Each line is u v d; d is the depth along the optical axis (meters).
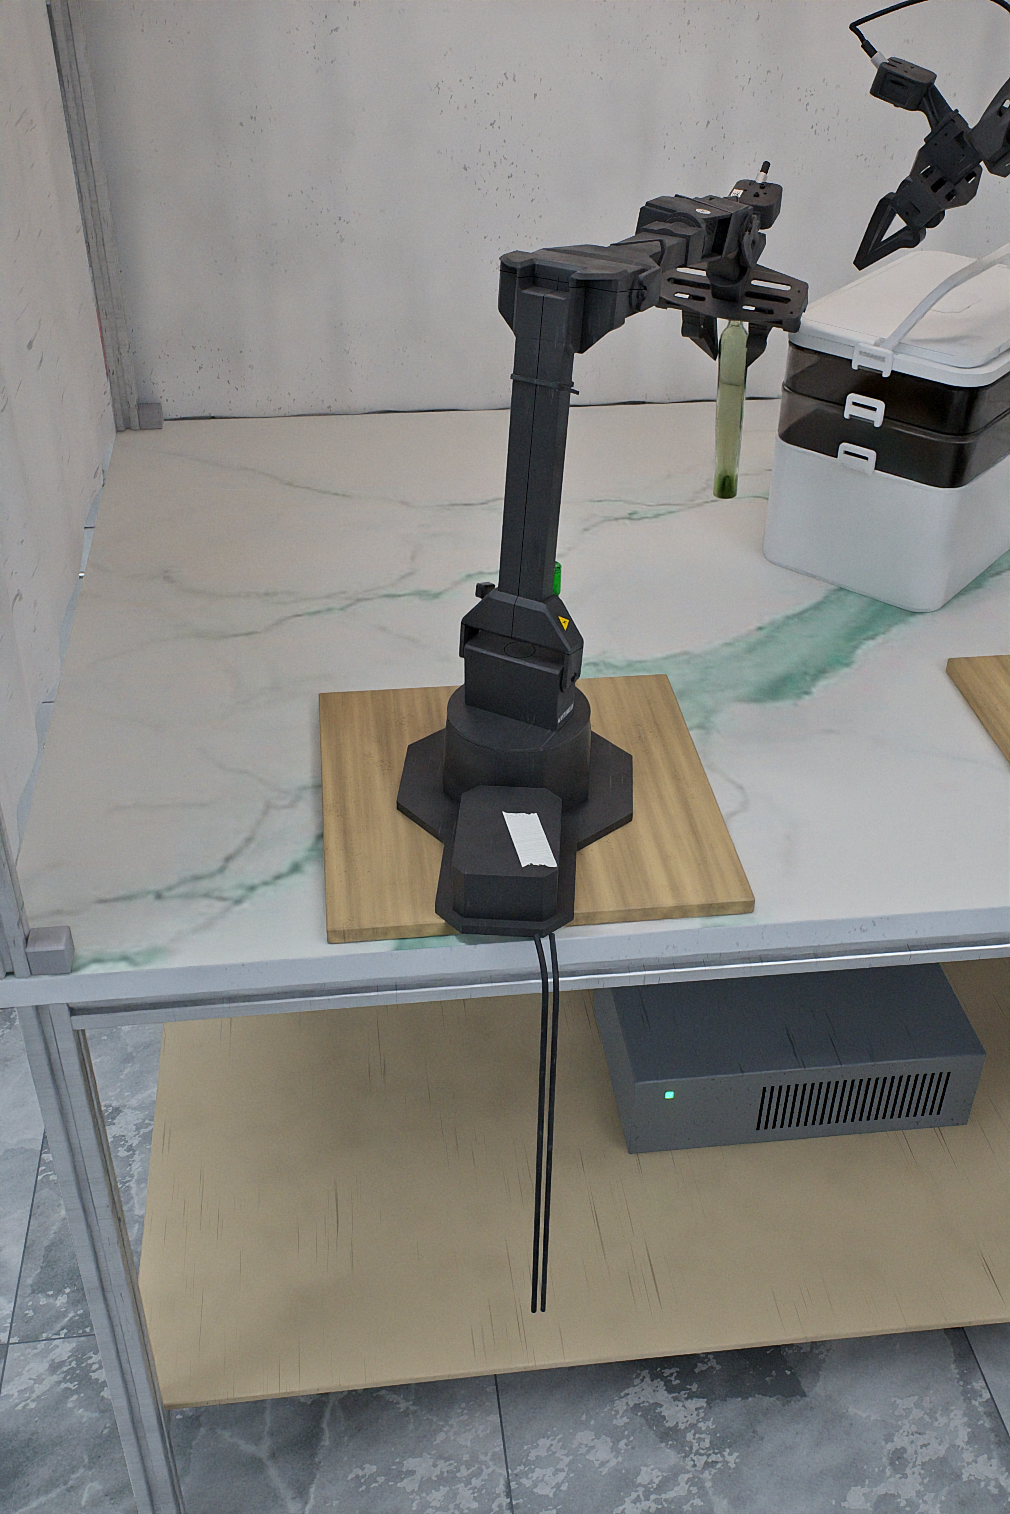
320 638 1.547
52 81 1.692
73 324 1.713
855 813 1.313
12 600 1.351
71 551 1.614
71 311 1.705
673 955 1.200
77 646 1.528
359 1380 1.578
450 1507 1.705
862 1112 1.833
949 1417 1.803
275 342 1.967
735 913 1.198
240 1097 1.894
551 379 1.107
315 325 1.967
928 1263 1.706
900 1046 1.806
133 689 1.463
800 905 1.211
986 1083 1.930
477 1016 2.015
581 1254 1.708
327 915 1.169
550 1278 1.682
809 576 1.672
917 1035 1.821
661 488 1.856
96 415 1.874
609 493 1.842
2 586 1.277
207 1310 1.644
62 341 1.669
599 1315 1.645
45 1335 1.876
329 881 1.202
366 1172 1.799
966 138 1.332
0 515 1.317
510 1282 1.677
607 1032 1.928
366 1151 1.825
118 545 1.711
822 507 1.616
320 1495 1.714
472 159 1.869
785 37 1.832
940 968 1.919
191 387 1.999
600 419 2.033
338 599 1.615
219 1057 1.949
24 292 1.452
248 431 1.983
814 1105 1.815
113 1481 1.726
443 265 1.942
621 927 1.186
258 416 2.023
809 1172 1.808
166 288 1.916
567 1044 1.975
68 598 1.601
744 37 1.830
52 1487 1.720
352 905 1.178
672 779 1.323
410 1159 1.816
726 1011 1.850
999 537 1.676
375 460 1.913
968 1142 1.850
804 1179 1.800
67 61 1.719
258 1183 1.784
